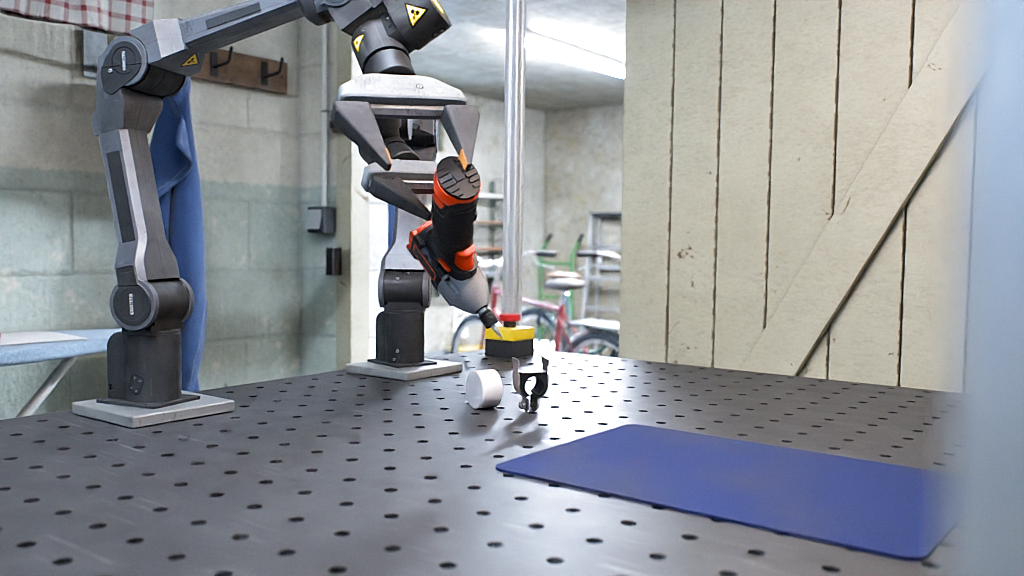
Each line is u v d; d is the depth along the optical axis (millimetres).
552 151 8055
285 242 2634
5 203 1998
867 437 1000
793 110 1658
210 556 600
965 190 95
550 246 8106
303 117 2637
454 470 833
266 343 2596
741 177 1733
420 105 939
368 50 954
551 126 8042
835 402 1221
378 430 1002
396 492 758
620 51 5528
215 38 1022
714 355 1786
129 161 1051
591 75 6337
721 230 1765
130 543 633
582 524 679
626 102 1904
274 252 2603
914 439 993
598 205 7789
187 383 2239
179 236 2205
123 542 625
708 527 676
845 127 1595
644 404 1186
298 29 2636
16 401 2038
